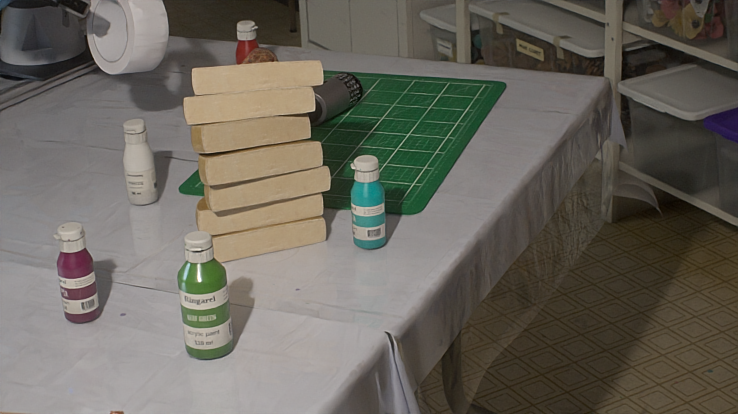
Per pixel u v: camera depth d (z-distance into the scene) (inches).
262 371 51.00
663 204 131.87
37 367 51.98
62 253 53.88
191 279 50.51
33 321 55.27
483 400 102.66
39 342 53.70
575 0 127.61
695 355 106.75
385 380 53.35
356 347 52.24
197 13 197.14
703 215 129.24
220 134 56.99
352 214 59.24
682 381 103.48
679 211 130.29
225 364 51.57
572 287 117.83
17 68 80.67
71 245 53.55
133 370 51.48
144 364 51.84
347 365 51.09
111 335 53.95
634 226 127.88
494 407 101.73
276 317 54.52
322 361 51.44
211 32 188.55
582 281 118.71
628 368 105.59
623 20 121.48
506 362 107.37
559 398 102.34
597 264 121.41
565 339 110.05
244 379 50.55
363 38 160.90
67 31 81.51
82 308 54.46
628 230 127.19
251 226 59.26
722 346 107.72
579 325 111.94
